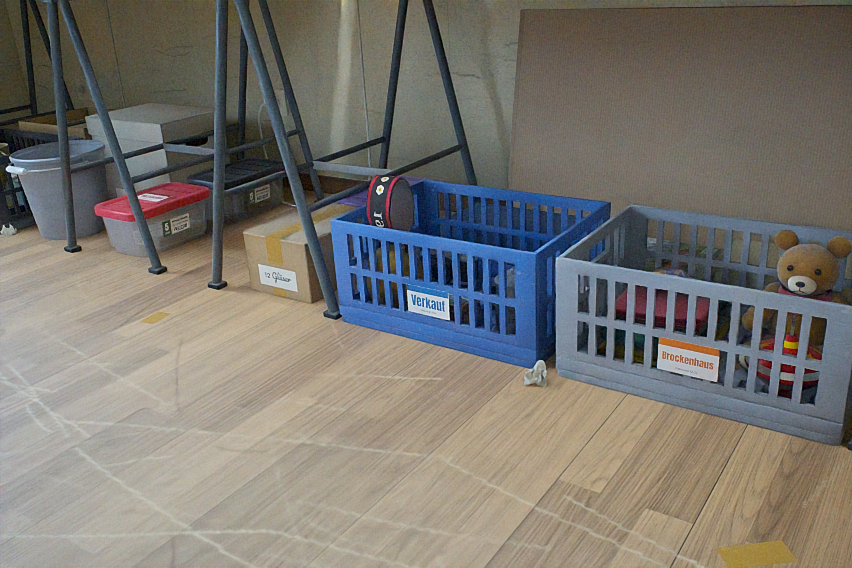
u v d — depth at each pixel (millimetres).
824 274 1358
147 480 1266
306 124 2711
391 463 1271
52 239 2443
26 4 3175
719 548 1053
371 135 2570
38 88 3528
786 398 1271
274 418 1416
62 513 1201
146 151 2413
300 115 2712
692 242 1618
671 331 1335
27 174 2349
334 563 1068
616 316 1515
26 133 2867
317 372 1565
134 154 2379
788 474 1189
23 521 1188
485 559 1059
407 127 2480
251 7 2670
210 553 1100
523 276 1464
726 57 1847
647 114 1969
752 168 1852
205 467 1290
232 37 2766
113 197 2778
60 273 2166
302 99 2683
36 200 2387
